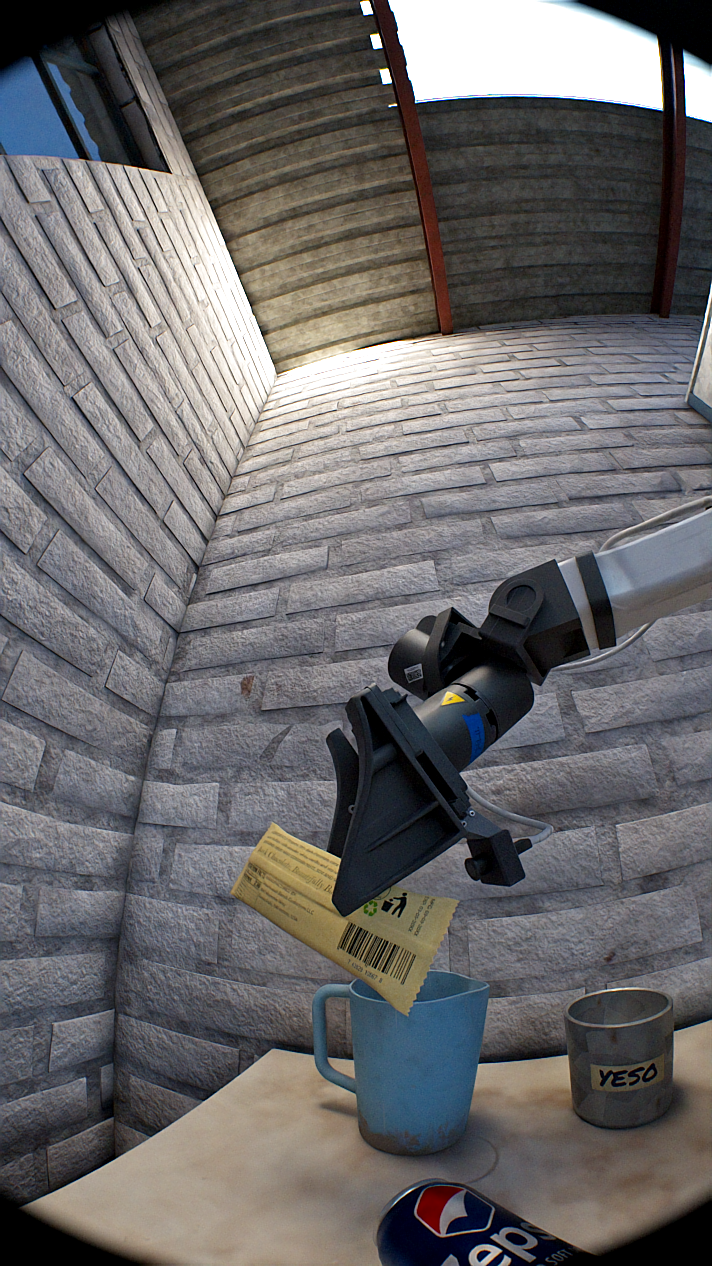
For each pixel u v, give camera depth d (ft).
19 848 1.071
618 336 3.711
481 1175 0.350
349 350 4.997
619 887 1.105
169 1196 0.257
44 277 1.231
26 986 0.861
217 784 1.747
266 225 3.424
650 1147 0.290
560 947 1.047
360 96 2.114
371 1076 0.584
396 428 3.211
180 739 1.949
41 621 1.393
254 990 1.177
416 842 0.641
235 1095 0.661
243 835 1.580
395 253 3.877
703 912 0.938
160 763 1.884
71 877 1.263
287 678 1.992
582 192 2.917
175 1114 0.859
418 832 0.651
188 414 2.719
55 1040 0.843
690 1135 0.273
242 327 3.898
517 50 1.470
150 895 1.487
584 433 2.610
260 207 3.189
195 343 2.827
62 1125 0.632
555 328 4.145
